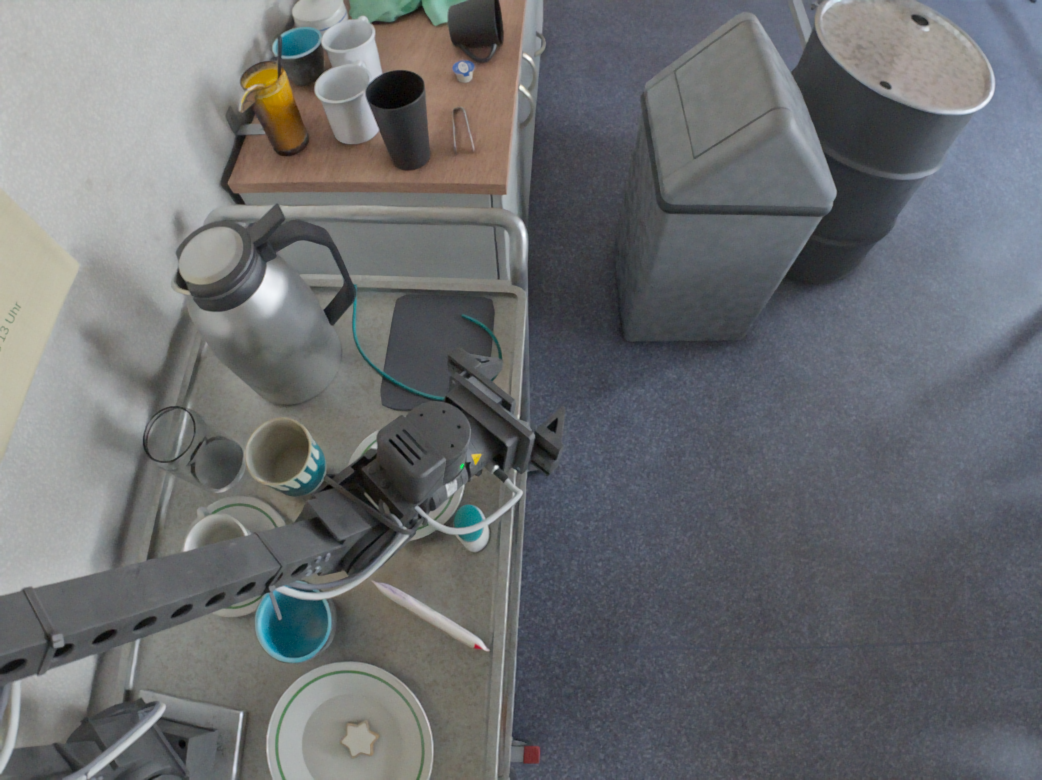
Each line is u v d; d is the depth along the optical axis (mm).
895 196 1458
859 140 1326
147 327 754
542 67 2242
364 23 914
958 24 2453
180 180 799
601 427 1661
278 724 610
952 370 1722
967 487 1575
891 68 1245
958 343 1759
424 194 925
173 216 792
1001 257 1896
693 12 2398
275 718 611
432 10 1028
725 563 1511
